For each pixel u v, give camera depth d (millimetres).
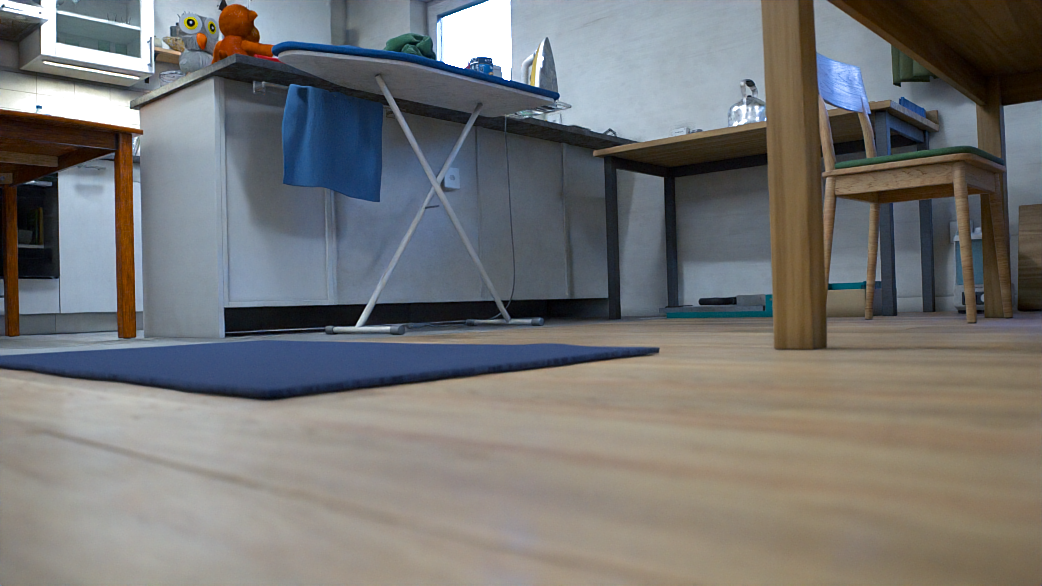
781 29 1316
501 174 3766
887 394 699
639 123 4307
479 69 3021
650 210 4271
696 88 4080
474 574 270
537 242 3941
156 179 3002
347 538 316
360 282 3158
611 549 290
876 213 2580
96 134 2848
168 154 2936
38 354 1663
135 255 4215
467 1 5320
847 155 3589
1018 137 3139
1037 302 2918
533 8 4778
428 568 277
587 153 4255
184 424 643
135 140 4792
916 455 435
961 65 2202
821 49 3656
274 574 274
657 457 458
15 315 3645
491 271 3700
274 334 2936
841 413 602
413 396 804
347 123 2792
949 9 1829
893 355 1132
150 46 4483
